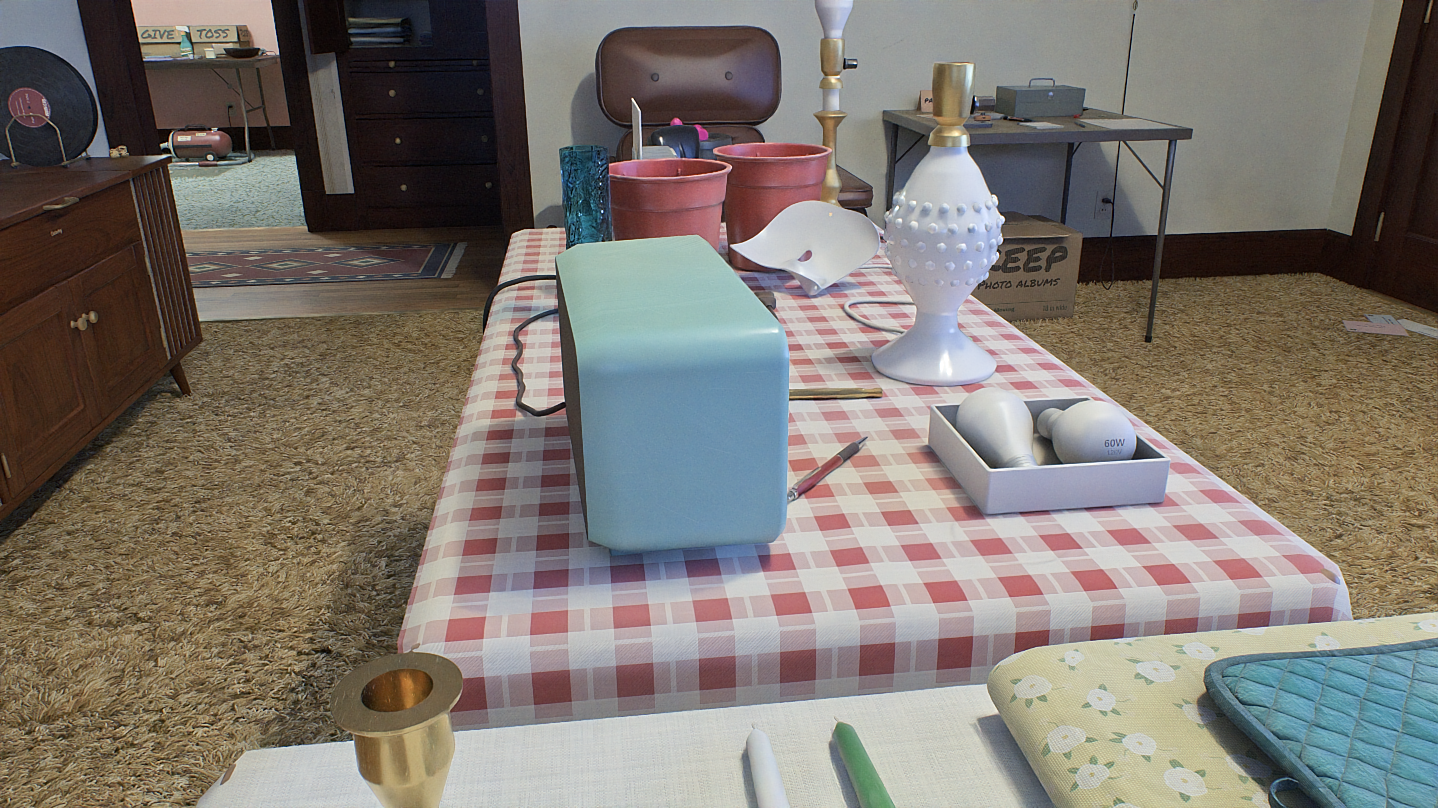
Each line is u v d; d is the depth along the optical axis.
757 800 0.470
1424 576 2.070
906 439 0.878
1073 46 3.867
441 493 0.799
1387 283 3.962
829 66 1.598
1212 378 3.161
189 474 2.570
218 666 1.819
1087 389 0.990
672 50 3.306
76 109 2.656
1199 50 3.934
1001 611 0.637
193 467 2.605
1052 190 4.062
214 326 3.761
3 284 2.062
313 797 0.486
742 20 3.683
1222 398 2.995
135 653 1.855
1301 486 2.455
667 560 0.691
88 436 2.372
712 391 0.627
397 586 2.072
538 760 0.509
